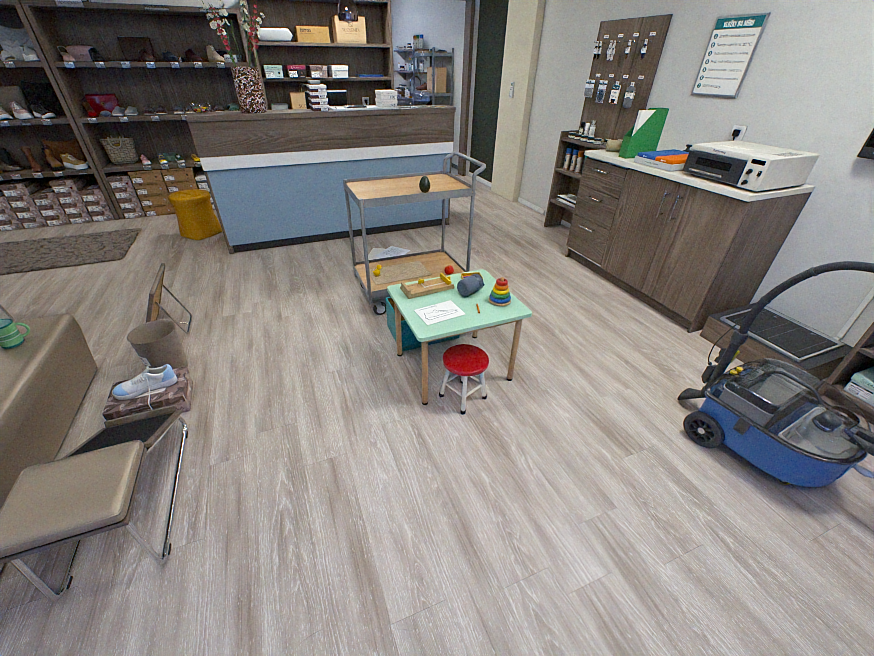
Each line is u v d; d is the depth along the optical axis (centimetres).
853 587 132.1
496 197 504.6
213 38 407.8
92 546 141.6
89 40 376.2
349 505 155.2
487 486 162.5
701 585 132.3
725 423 168.2
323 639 119.4
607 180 289.2
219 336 248.9
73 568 135.5
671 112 286.8
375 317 268.4
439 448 178.3
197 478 164.8
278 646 117.9
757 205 208.8
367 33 455.2
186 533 145.7
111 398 186.9
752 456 161.9
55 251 350.8
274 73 418.8
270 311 273.9
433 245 373.0
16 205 389.3
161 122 428.8
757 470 169.7
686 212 238.2
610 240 298.2
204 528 147.3
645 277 275.5
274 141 316.1
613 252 297.9
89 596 128.5
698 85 264.4
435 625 122.5
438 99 644.2
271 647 117.7
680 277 250.6
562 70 377.7
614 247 296.0
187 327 257.0
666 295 262.8
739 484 164.0
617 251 294.1
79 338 201.8
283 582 132.3
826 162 212.9
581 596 129.4
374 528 147.7
